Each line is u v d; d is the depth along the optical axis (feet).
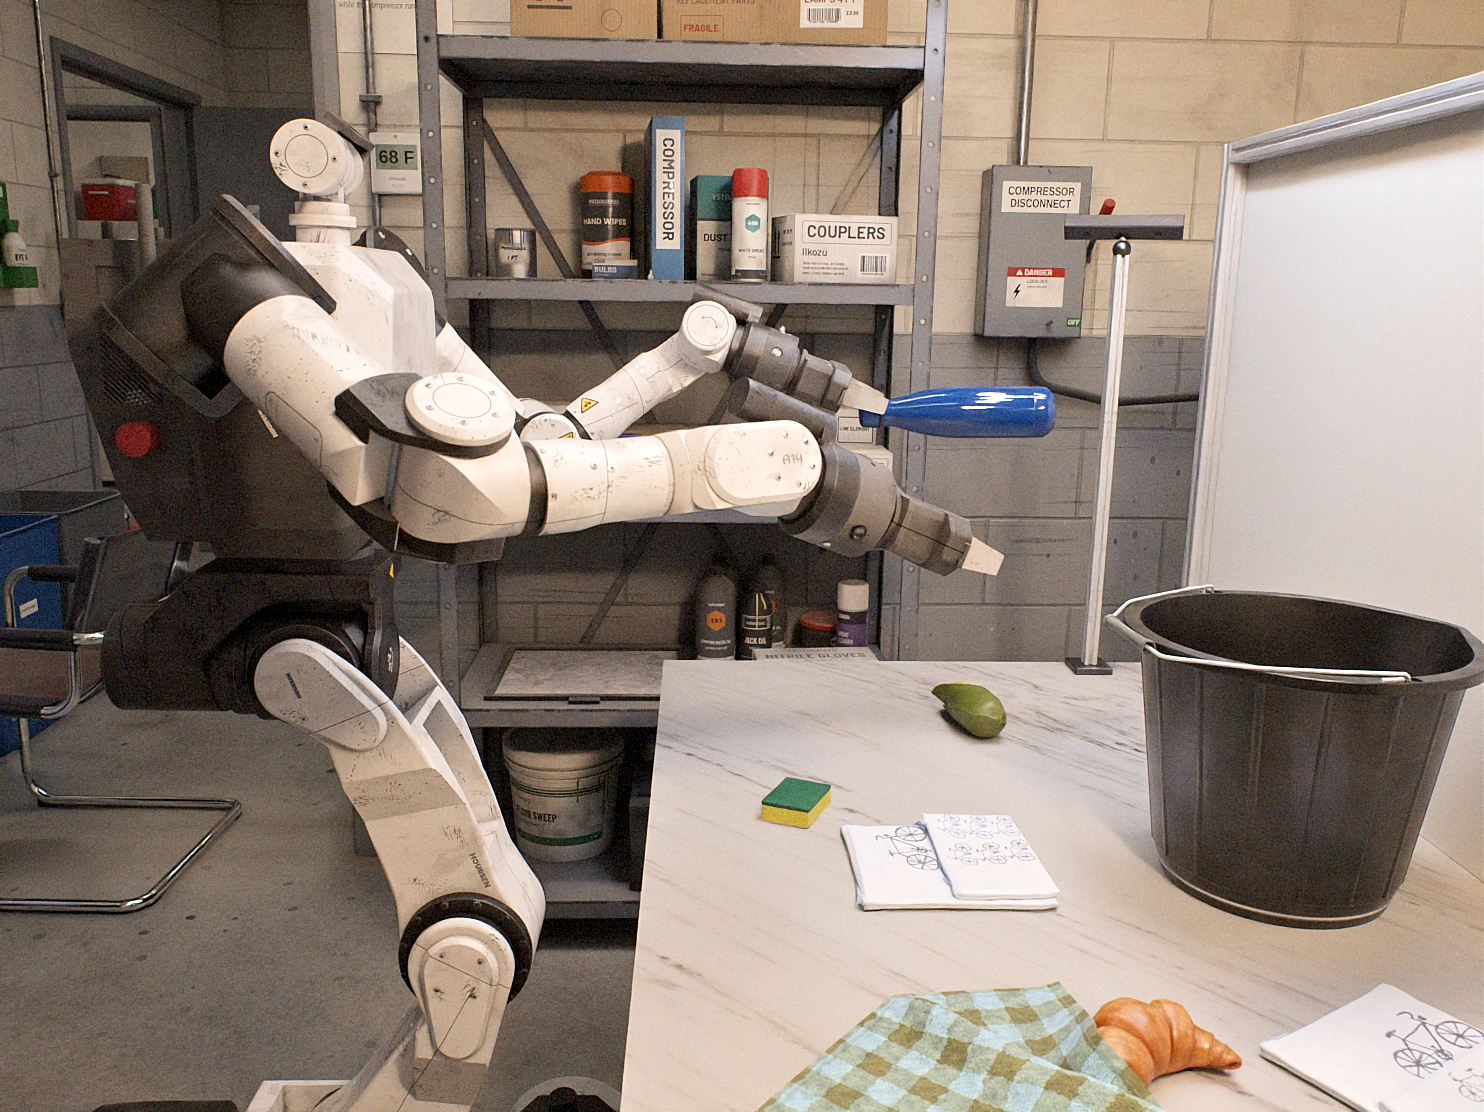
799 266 7.109
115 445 3.724
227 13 19.242
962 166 8.350
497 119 8.167
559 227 8.331
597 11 7.009
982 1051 3.027
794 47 6.755
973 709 5.289
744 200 7.100
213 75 18.887
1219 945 3.670
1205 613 4.404
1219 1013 3.320
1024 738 5.366
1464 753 4.198
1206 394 6.122
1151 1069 2.920
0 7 13.056
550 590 8.872
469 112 8.122
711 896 3.921
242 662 4.021
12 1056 6.777
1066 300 8.222
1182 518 8.945
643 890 3.953
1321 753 3.543
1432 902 3.953
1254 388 5.807
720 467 3.067
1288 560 5.459
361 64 8.060
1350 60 8.303
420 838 4.193
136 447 3.647
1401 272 4.598
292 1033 7.024
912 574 7.411
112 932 8.087
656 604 8.926
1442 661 3.974
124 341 3.059
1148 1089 2.827
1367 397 4.825
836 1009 3.312
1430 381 4.410
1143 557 8.996
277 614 4.084
